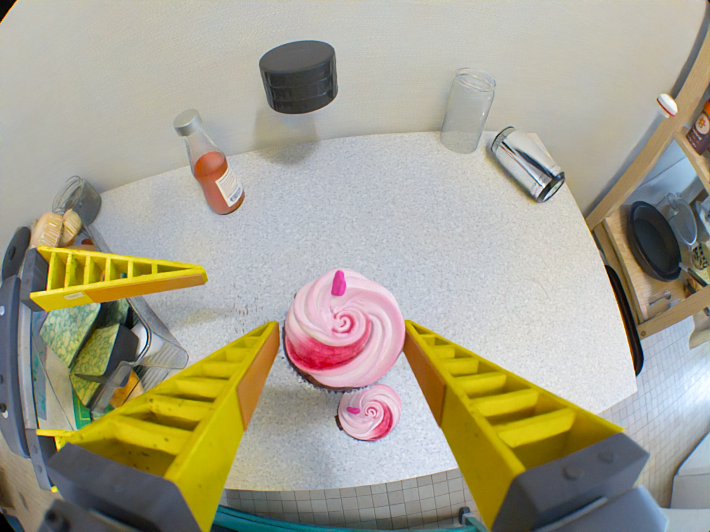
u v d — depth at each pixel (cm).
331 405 32.5
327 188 45.0
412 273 39.2
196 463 5.3
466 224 42.3
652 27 23.2
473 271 39.3
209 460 6.0
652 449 81.1
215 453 6.4
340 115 46.3
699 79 23.8
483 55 37.2
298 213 43.2
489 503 5.4
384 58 37.5
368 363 14.0
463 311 37.0
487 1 28.5
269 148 49.0
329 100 33.0
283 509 84.2
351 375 14.0
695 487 46.5
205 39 29.4
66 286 11.8
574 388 32.1
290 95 30.2
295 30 31.6
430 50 36.6
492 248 40.7
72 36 18.5
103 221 43.9
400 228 42.0
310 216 42.9
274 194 44.7
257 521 66.4
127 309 35.3
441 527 80.6
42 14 11.1
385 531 67.1
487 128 51.6
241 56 33.4
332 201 44.0
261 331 14.8
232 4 25.9
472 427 7.0
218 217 43.2
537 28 31.5
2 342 8.0
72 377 25.3
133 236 42.2
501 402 7.8
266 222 42.6
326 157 47.7
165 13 23.6
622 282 68.1
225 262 40.0
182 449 5.3
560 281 38.5
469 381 9.3
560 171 38.8
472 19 31.6
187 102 37.6
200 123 30.7
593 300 37.1
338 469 29.3
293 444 30.5
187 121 29.1
